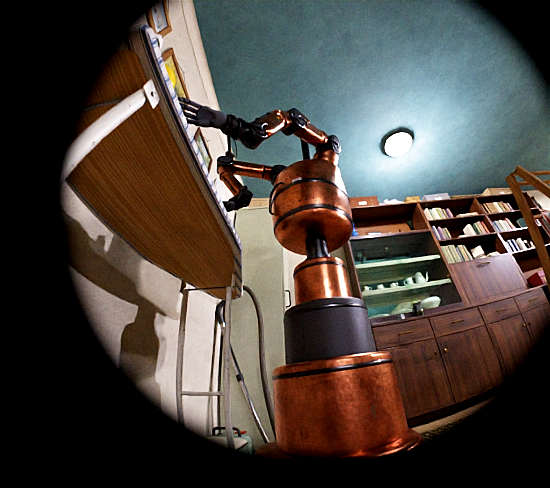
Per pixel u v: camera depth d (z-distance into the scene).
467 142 2.513
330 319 0.673
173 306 1.020
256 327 1.603
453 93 2.020
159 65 0.306
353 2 1.406
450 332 1.744
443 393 1.458
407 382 1.521
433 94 2.014
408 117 2.183
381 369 0.586
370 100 2.004
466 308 1.864
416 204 2.846
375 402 0.516
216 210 0.574
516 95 2.068
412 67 1.804
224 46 1.522
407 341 1.709
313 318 0.681
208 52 1.533
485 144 2.565
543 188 0.661
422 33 1.596
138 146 0.400
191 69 1.398
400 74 1.844
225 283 0.931
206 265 0.791
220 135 1.992
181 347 0.719
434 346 1.679
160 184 0.480
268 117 0.813
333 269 0.832
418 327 1.775
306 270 0.834
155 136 0.391
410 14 1.486
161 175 0.462
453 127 2.329
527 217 0.723
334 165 1.122
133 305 0.747
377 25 1.535
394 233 2.547
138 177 0.456
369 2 1.412
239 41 1.513
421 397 1.451
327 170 1.067
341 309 0.698
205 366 1.241
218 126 0.653
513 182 0.773
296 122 0.944
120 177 0.447
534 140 2.587
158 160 0.432
